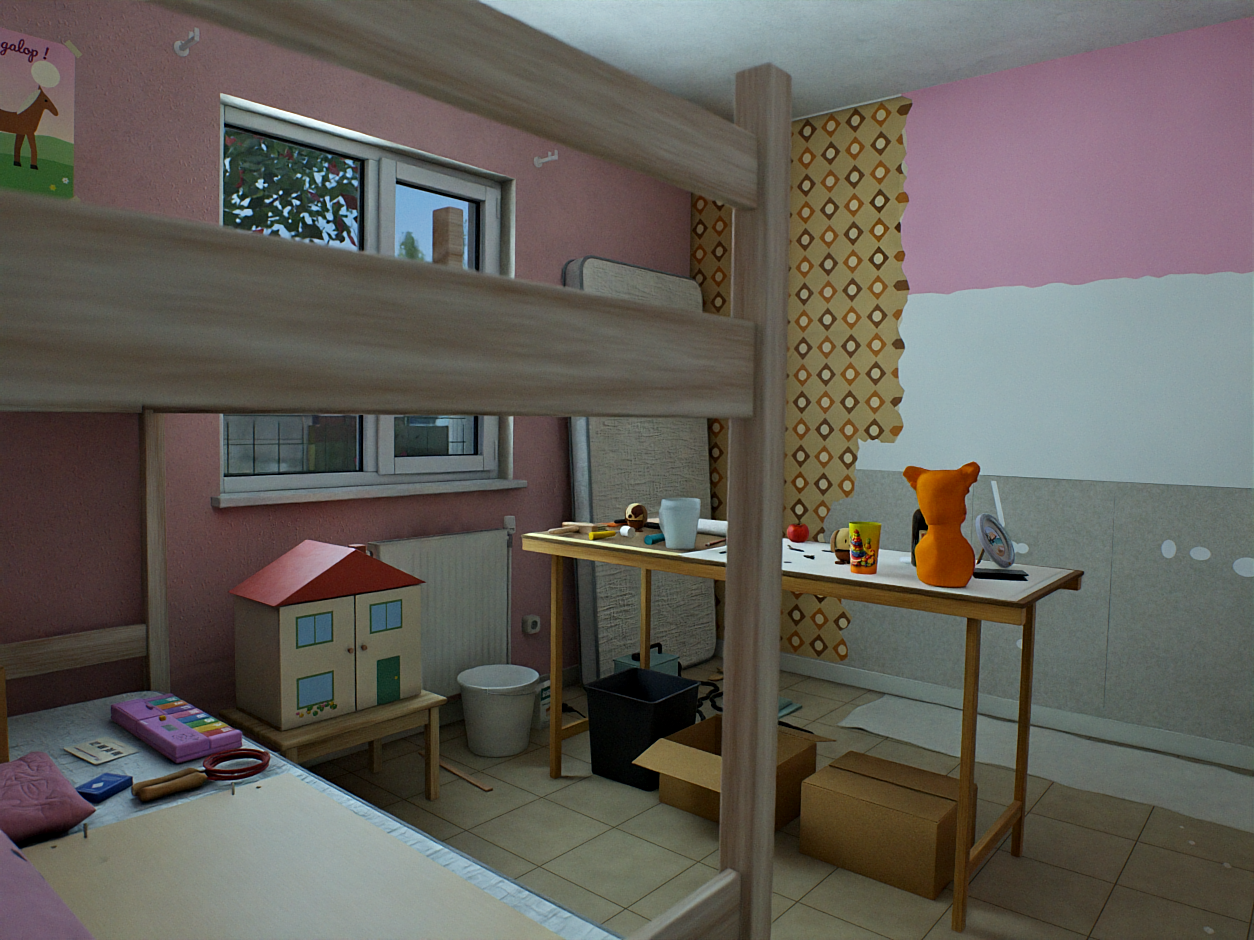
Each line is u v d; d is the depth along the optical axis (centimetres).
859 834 221.6
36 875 103.2
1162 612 306.7
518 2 289.0
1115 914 202.3
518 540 356.1
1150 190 304.8
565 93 80.0
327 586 238.5
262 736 228.9
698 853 232.8
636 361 89.7
